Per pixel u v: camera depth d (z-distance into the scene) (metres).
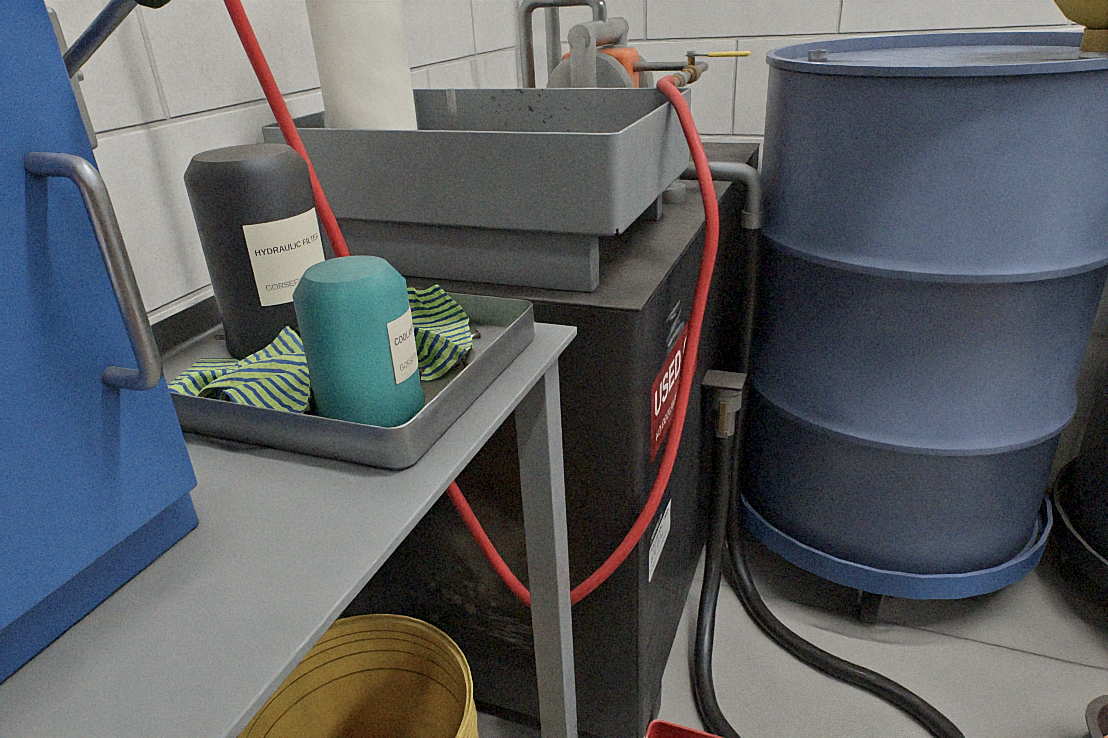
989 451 1.257
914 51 1.438
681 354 1.136
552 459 0.866
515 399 0.691
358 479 0.586
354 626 1.069
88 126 0.474
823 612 1.530
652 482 1.054
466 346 0.732
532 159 0.866
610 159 0.834
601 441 0.977
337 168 0.964
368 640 1.082
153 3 0.396
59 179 0.403
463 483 1.096
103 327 0.436
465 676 0.976
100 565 0.472
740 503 1.581
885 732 1.286
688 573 1.469
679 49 1.711
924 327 1.187
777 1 1.603
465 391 0.662
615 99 1.176
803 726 1.303
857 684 1.363
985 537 1.359
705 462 1.506
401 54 0.953
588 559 1.074
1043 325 1.179
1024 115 1.032
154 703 0.408
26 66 0.381
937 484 1.300
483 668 1.263
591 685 1.186
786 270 1.318
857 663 1.415
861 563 1.412
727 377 1.358
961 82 1.032
